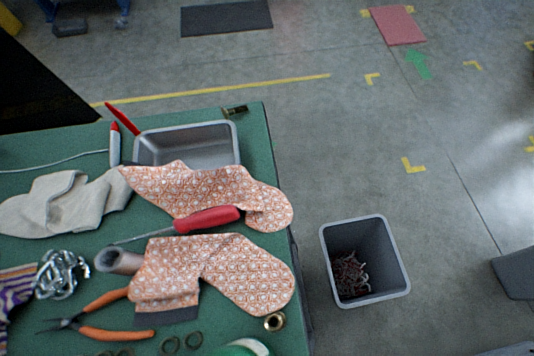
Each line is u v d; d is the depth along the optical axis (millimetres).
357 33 1812
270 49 1711
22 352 227
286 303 245
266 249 273
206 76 1582
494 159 1362
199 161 317
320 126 1431
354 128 1431
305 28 1822
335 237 800
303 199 1230
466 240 1160
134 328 237
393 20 1879
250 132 341
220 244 264
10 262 260
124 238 274
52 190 277
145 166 291
